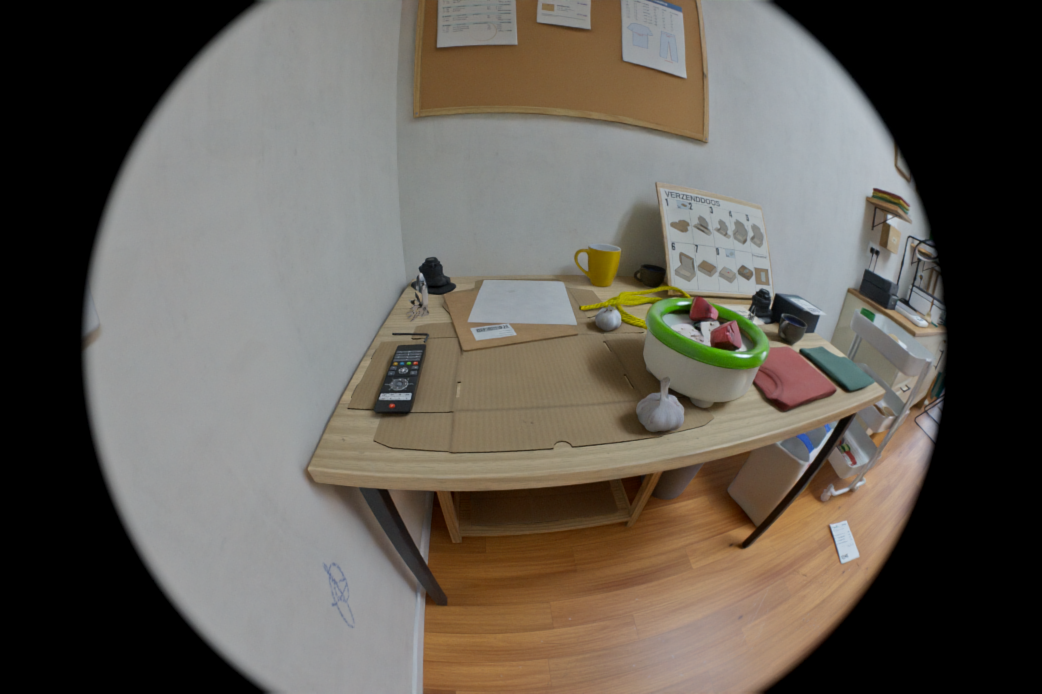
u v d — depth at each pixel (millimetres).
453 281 886
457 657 573
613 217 871
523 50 604
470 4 510
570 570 838
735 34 521
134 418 101
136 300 108
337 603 315
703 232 791
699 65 605
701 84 641
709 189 828
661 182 819
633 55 606
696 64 605
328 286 437
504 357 535
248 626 138
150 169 94
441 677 509
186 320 164
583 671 529
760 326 671
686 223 786
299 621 217
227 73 130
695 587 716
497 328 618
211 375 194
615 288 854
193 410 167
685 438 368
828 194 806
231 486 196
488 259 912
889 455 905
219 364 206
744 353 352
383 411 390
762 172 788
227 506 183
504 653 593
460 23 544
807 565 634
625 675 498
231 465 204
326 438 360
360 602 384
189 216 152
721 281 798
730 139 737
